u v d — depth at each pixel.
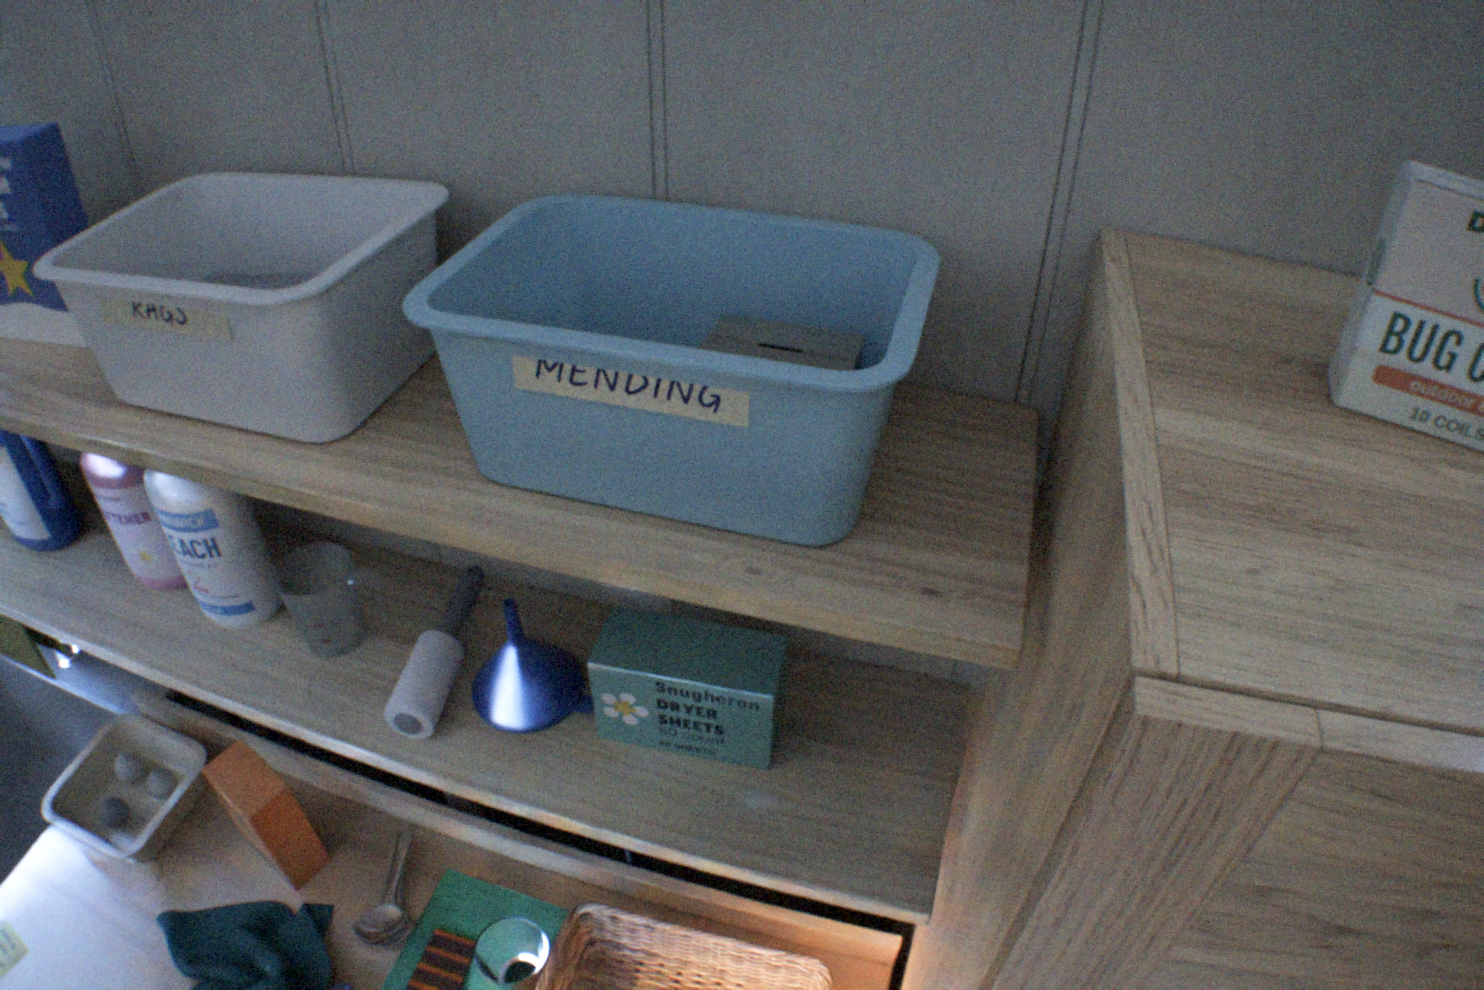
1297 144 0.552
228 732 1.334
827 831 0.809
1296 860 0.333
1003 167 0.629
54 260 0.660
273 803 1.095
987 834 0.622
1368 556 0.355
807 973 1.057
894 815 0.822
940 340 0.726
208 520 0.888
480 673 0.925
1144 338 0.498
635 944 1.124
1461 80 0.486
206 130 0.804
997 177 0.635
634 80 0.669
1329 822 0.304
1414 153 0.525
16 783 1.654
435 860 1.238
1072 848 0.352
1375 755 0.279
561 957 1.059
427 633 0.925
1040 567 0.657
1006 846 0.516
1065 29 0.559
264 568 0.971
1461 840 0.290
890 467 0.667
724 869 0.787
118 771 1.259
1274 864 0.335
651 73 0.662
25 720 1.674
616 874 1.182
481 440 0.620
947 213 0.663
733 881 1.343
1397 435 0.428
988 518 0.623
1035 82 0.587
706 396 0.535
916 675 0.954
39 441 0.976
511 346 0.554
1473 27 0.464
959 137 0.626
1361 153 0.539
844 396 0.509
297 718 0.893
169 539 0.912
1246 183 0.579
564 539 0.604
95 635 0.969
